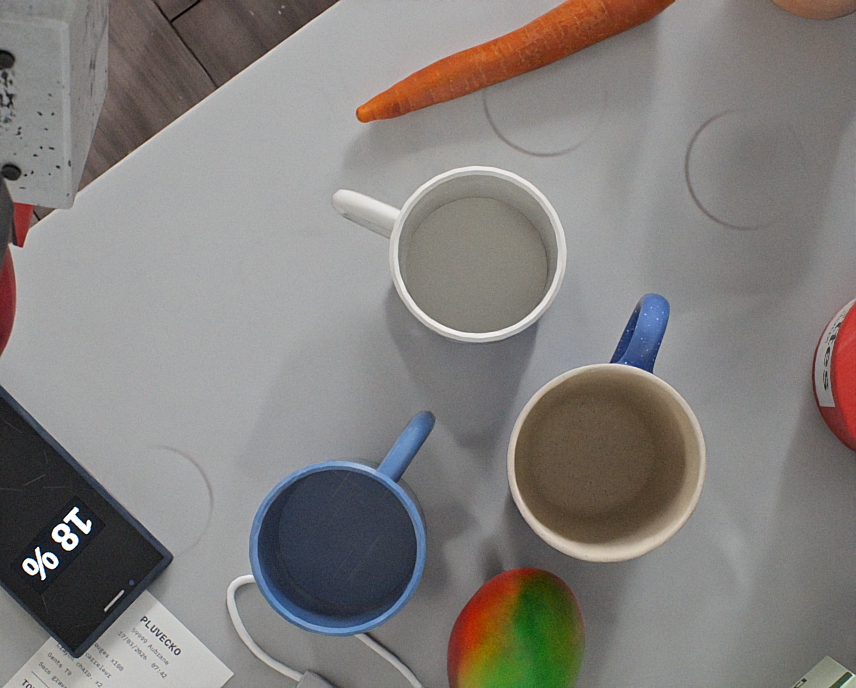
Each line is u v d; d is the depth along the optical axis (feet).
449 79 2.951
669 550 2.987
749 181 3.006
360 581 2.973
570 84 3.016
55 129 1.711
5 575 2.967
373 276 3.009
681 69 3.014
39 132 1.716
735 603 2.983
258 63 3.025
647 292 3.002
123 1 5.414
